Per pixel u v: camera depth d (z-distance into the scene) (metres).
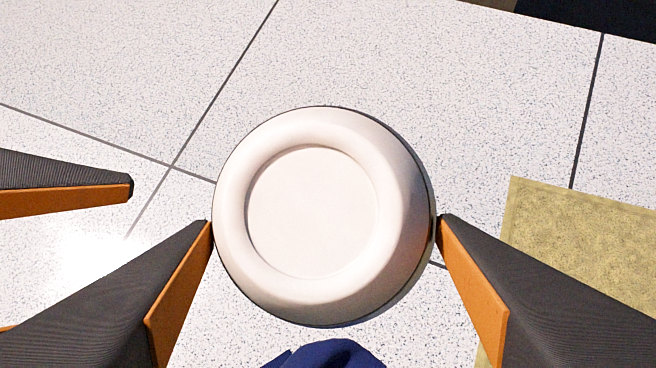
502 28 0.670
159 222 0.567
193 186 0.587
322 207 0.120
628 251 0.503
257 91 0.651
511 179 0.553
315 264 0.118
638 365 0.072
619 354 0.074
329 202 0.120
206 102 0.649
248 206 0.121
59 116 0.658
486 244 0.118
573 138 0.577
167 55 0.697
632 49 0.634
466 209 0.544
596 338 0.079
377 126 0.132
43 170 0.133
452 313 0.490
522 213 0.532
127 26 0.733
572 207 0.531
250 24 0.714
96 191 0.138
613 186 0.543
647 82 0.607
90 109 0.660
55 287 0.539
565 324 0.083
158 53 0.700
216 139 0.618
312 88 0.646
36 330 0.085
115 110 0.655
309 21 0.707
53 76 0.695
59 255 0.557
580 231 0.517
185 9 0.741
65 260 0.554
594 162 0.559
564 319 0.084
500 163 0.568
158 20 0.734
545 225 0.524
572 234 0.516
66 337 0.083
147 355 0.091
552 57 0.638
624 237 0.510
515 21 0.674
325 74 0.656
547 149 0.572
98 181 0.138
